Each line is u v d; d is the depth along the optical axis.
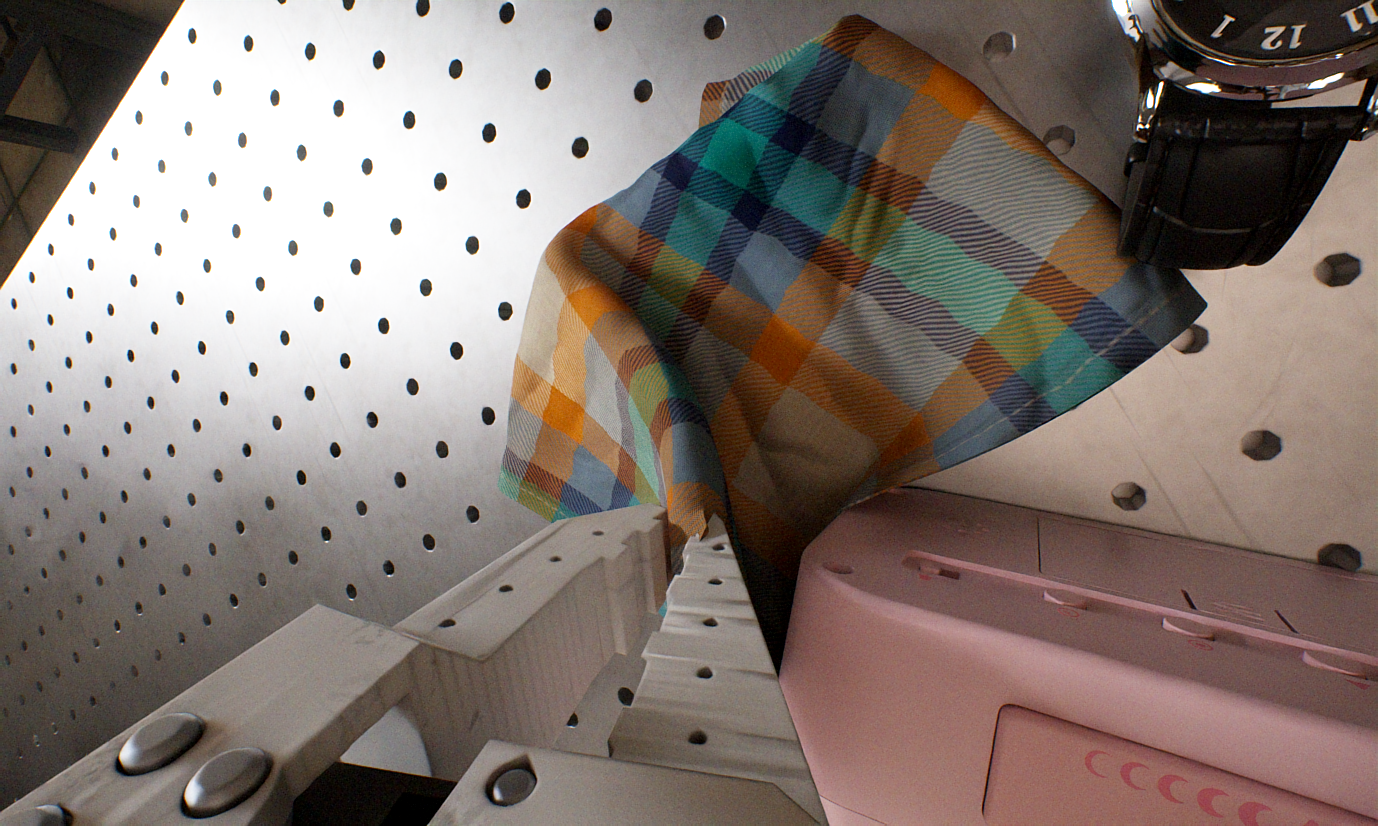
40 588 0.387
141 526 0.335
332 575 0.275
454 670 0.078
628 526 0.117
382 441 0.255
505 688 0.087
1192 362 0.143
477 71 0.218
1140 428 0.149
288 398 0.276
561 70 0.204
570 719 0.231
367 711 0.067
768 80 0.162
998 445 0.136
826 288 0.173
